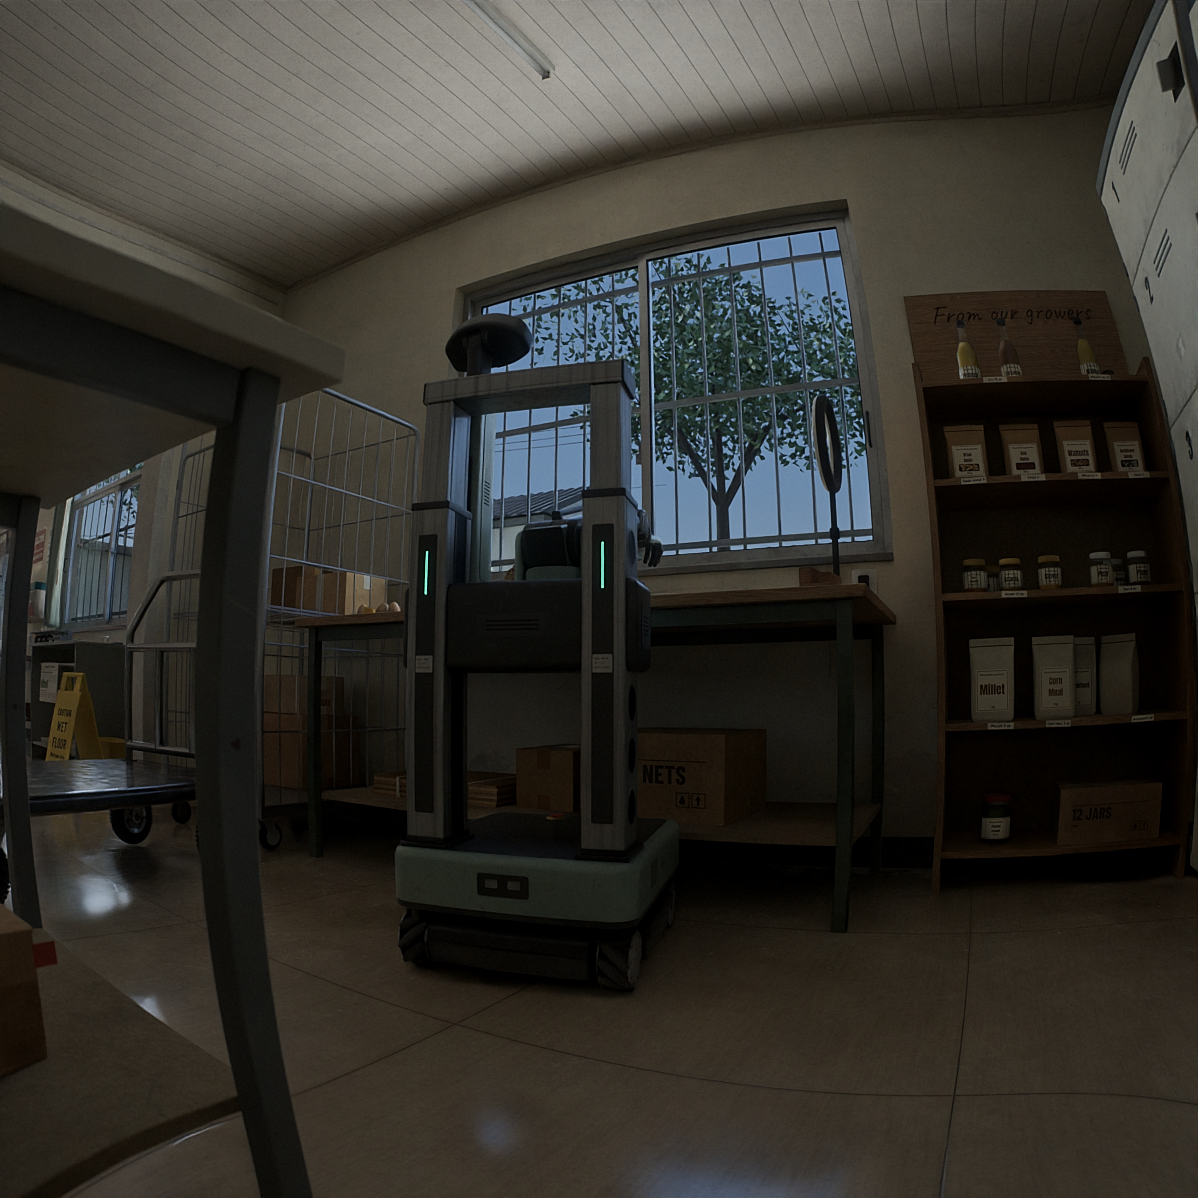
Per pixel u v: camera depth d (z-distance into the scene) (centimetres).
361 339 355.6
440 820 142.5
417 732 145.1
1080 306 204.5
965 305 224.9
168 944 131.8
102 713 389.8
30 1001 43.8
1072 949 124.7
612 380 144.2
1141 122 107.1
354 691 332.7
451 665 146.2
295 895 188.1
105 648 395.2
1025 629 211.8
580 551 166.8
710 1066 99.3
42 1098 39.2
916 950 143.9
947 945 144.0
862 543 248.7
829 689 241.3
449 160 290.4
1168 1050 75.4
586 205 302.7
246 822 49.3
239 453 50.2
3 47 178.3
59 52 180.9
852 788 166.1
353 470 346.5
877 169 244.4
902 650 231.7
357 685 332.1
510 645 143.5
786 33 201.1
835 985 129.5
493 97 247.3
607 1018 119.6
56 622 491.1
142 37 178.9
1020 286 218.4
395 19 191.4
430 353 332.4
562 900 131.4
